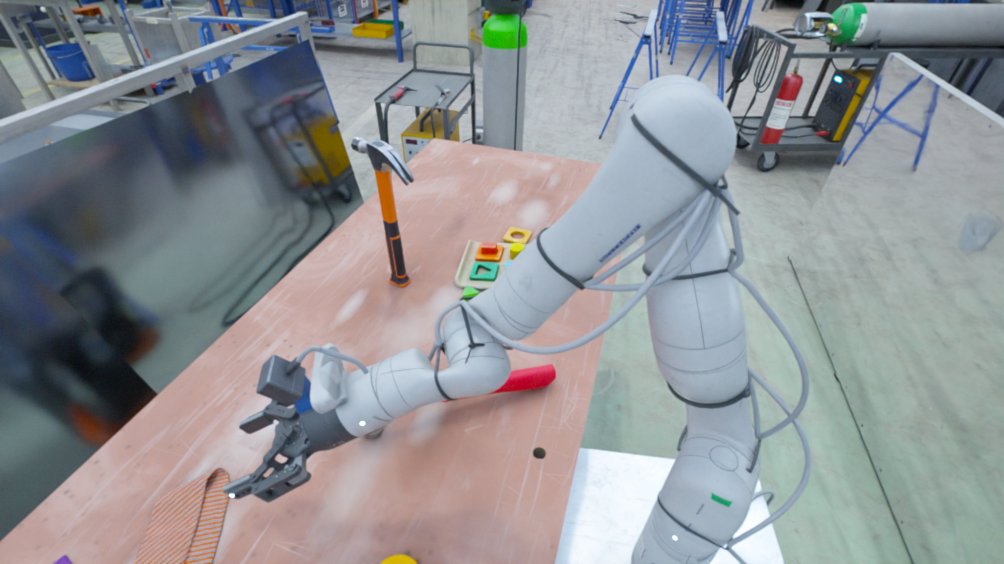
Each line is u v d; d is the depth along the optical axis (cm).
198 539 65.1
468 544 65.5
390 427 79.3
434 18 505.3
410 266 112.9
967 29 286.7
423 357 56.9
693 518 57.2
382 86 471.5
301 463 53.9
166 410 81.1
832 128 326.2
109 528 66.3
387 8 759.2
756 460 55.9
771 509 154.9
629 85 487.1
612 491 86.1
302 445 54.9
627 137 36.7
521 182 145.9
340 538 65.8
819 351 208.7
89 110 263.8
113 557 63.4
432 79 281.6
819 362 203.8
